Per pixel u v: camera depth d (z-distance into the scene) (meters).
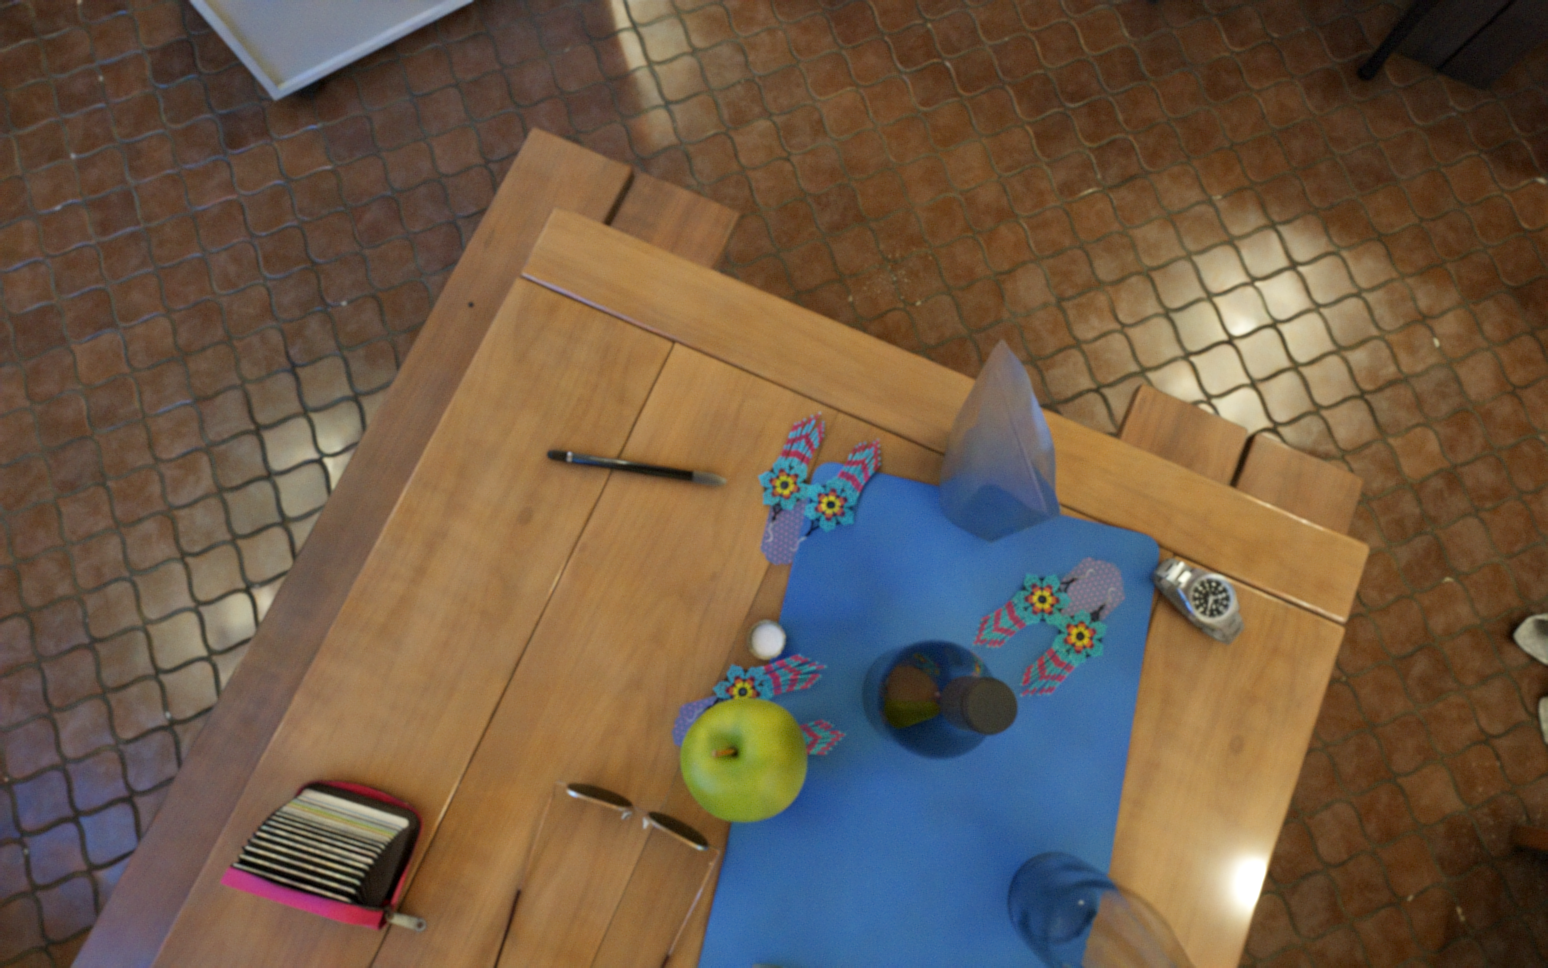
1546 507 1.600
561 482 0.817
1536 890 1.482
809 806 0.767
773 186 1.682
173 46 1.709
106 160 1.665
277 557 1.539
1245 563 0.816
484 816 0.763
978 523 0.776
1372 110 1.736
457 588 0.798
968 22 1.753
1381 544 1.582
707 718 0.705
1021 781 0.774
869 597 0.800
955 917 0.754
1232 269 1.670
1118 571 0.807
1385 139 1.727
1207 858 0.769
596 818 0.765
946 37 1.746
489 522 0.809
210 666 1.504
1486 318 1.663
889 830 0.765
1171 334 1.645
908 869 0.760
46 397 1.582
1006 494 0.694
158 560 1.534
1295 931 1.464
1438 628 1.557
